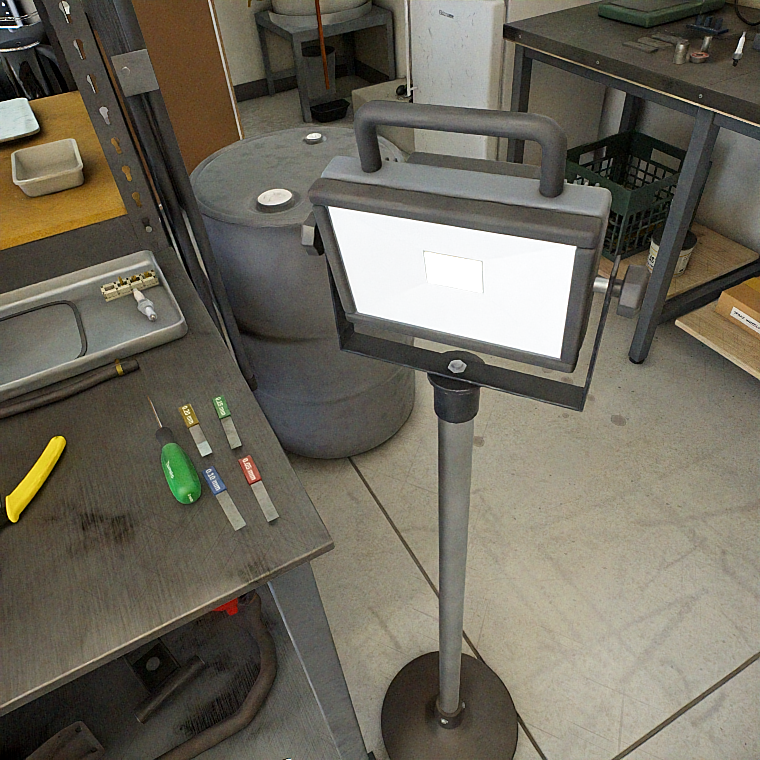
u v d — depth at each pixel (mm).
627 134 2027
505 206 358
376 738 1139
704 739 1099
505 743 1097
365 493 1549
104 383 644
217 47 2419
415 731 1114
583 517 1451
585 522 1441
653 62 1398
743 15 1614
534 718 1144
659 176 2166
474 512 1484
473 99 2028
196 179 1293
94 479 549
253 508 513
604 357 1851
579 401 468
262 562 475
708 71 1329
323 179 402
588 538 1409
